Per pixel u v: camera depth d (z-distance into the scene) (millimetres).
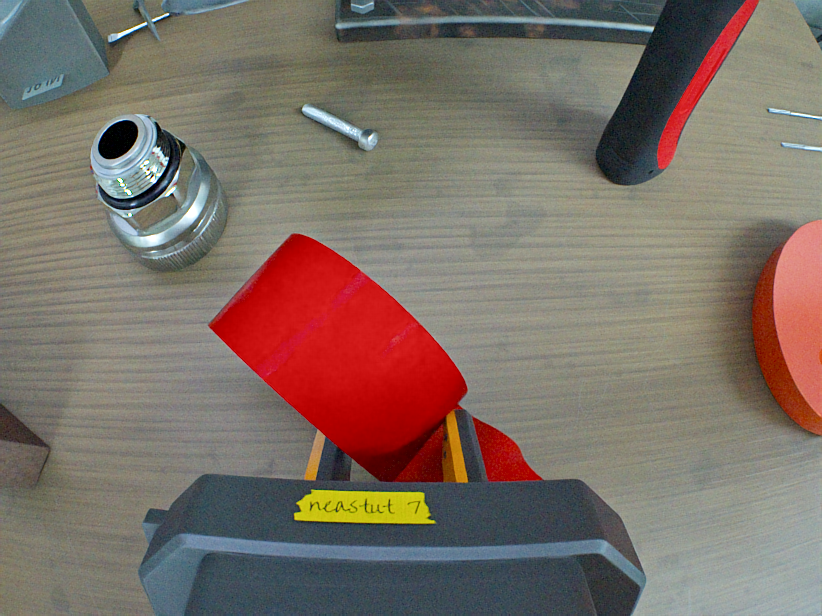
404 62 292
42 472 225
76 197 267
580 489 132
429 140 277
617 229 265
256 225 262
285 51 294
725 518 225
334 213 264
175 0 188
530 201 268
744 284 258
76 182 270
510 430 237
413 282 255
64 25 242
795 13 326
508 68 292
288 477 230
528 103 285
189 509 120
